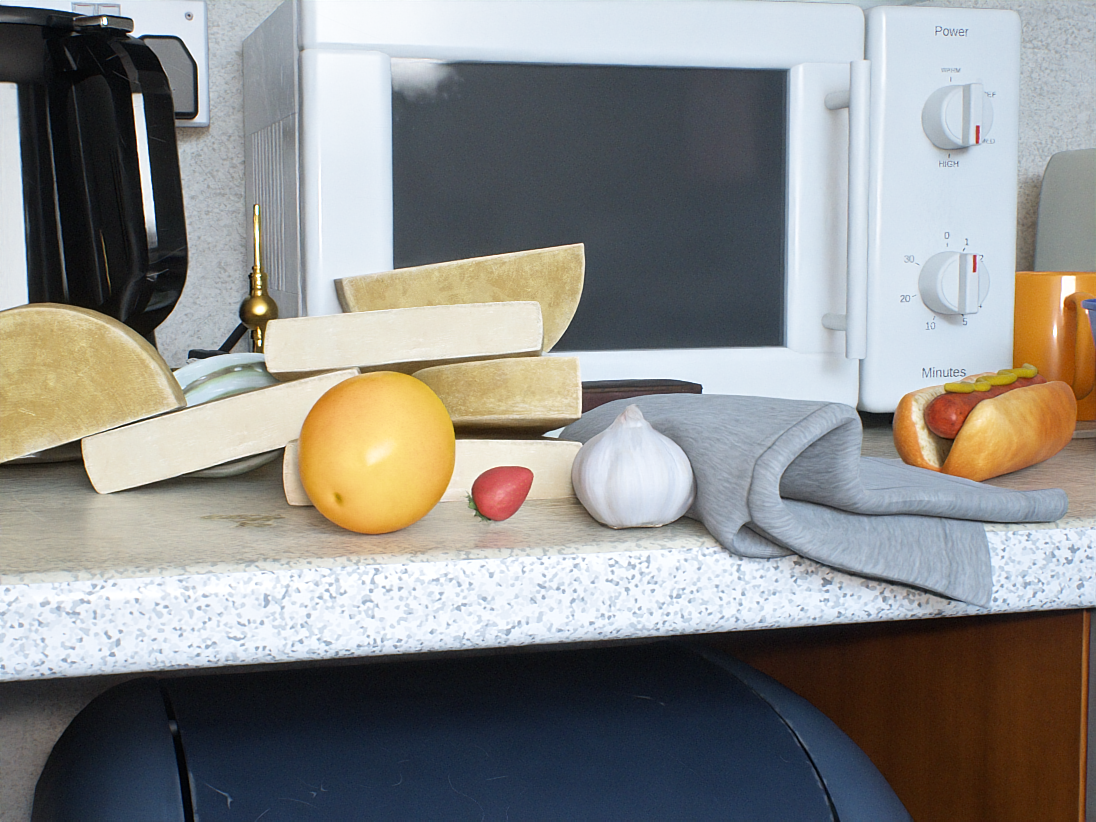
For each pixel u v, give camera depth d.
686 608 0.707
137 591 0.646
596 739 0.840
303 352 0.874
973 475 0.846
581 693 0.897
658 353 1.027
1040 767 0.862
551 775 0.810
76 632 0.641
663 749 0.836
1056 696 0.846
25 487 0.863
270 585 0.660
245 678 0.940
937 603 0.739
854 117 1.001
